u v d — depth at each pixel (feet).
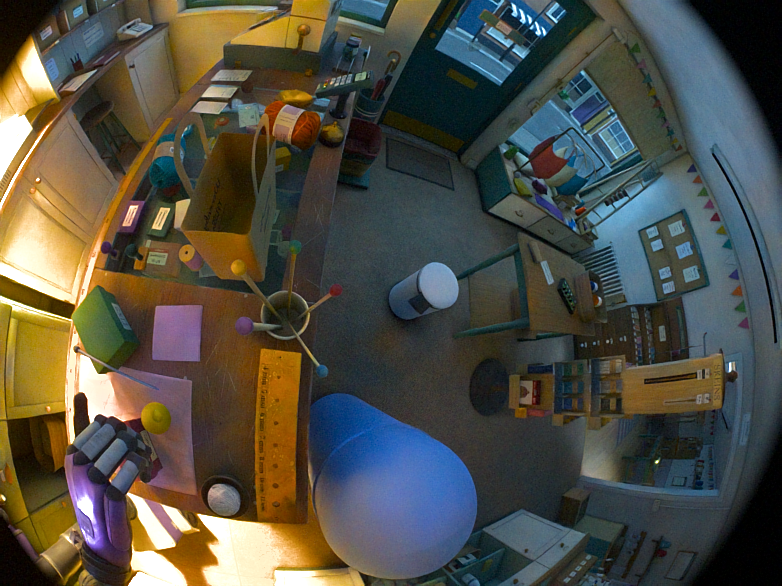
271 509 0.974
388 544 1.077
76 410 0.524
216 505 0.921
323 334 4.638
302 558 3.125
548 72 3.597
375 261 5.423
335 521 1.290
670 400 1.443
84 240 2.636
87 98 1.680
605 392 2.579
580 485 6.052
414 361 5.144
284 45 1.903
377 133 5.242
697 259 3.336
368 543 1.106
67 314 2.564
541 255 3.932
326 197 1.972
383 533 1.125
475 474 4.929
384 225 5.757
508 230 7.569
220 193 1.299
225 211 1.473
